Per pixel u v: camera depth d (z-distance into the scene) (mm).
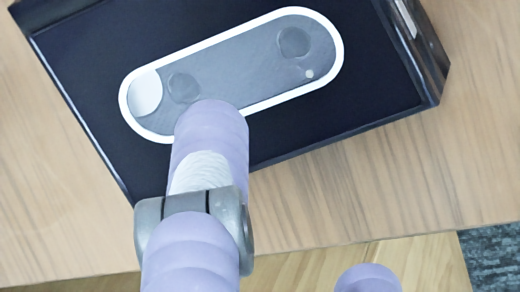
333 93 376
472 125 405
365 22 362
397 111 374
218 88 402
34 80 441
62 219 470
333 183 430
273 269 1067
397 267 1083
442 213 425
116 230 465
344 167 426
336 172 427
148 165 408
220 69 398
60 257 479
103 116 402
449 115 405
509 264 1312
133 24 382
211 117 221
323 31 382
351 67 370
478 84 397
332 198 433
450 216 424
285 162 431
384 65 367
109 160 411
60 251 478
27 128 452
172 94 398
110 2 380
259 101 386
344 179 428
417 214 427
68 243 475
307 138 387
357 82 372
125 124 402
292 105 382
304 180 432
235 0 369
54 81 401
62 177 459
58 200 465
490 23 385
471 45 391
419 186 422
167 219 177
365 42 365
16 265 488
